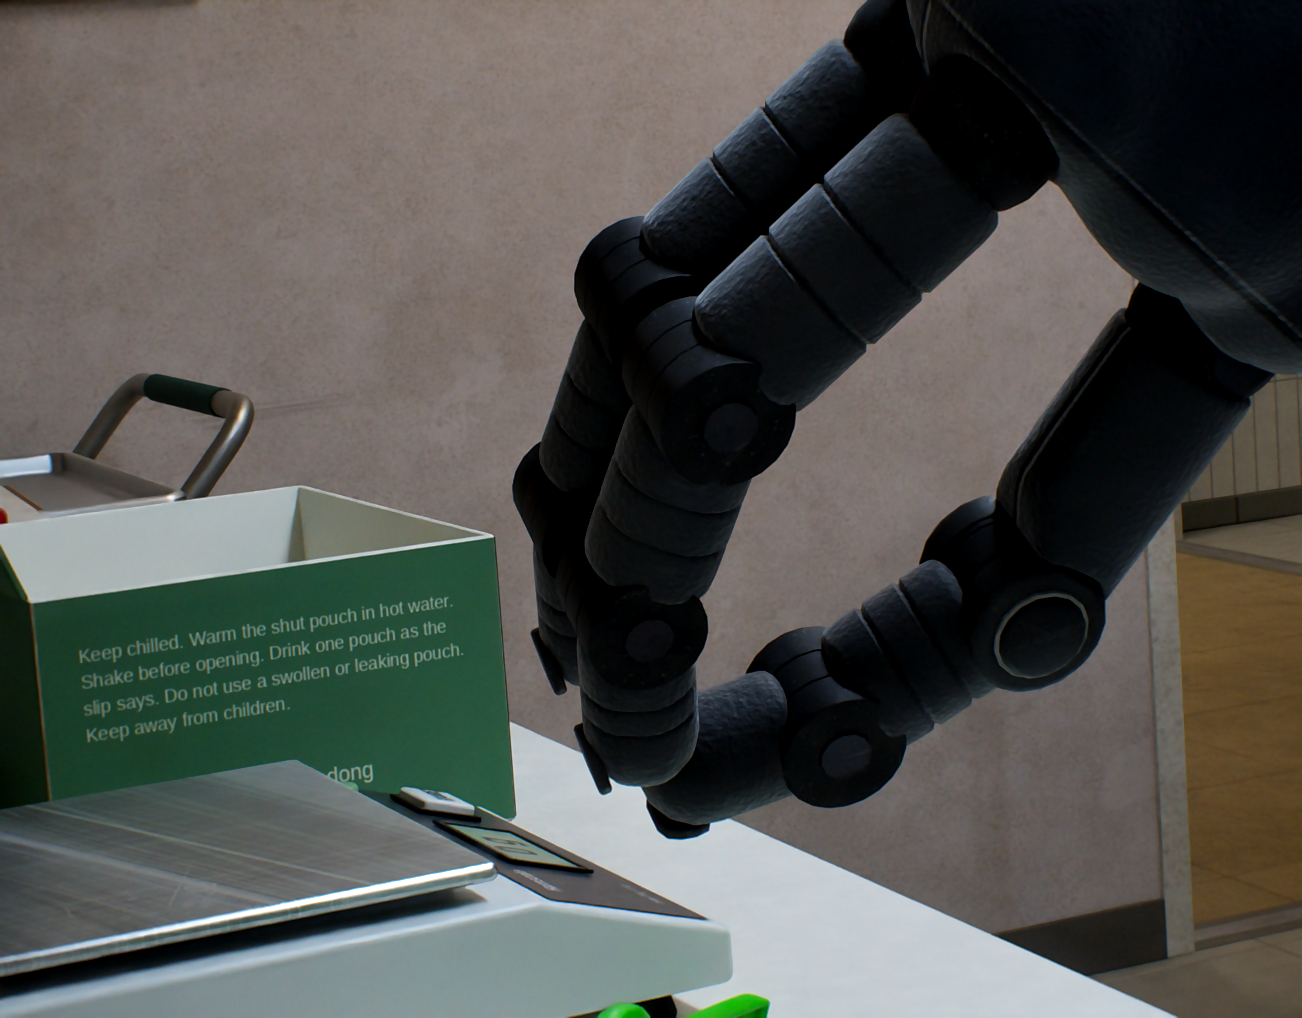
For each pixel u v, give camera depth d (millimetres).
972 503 544
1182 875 3855
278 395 3293
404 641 1164
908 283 468
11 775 1154
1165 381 513
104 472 2939
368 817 952
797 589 3589
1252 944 3892
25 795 1137
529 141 3393
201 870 900
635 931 898
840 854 3646
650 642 491
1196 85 461
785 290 467
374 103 3311
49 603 1099
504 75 3373
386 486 3356
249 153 3255
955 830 3713
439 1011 871
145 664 1117
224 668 1132
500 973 879
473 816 1037
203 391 2840
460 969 873
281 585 1139
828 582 3606
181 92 3217
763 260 471
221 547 1361
